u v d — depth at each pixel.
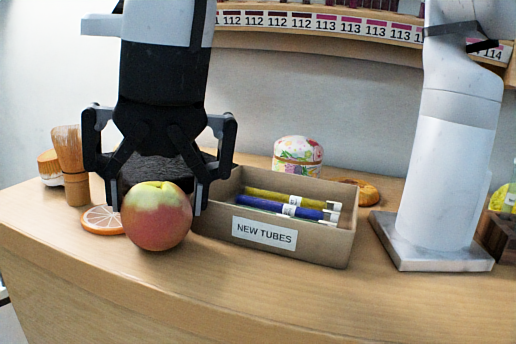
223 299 0.242
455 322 0.220
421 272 0.296
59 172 0.400
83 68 0.789
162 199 0.273
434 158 0.295
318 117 0.662
